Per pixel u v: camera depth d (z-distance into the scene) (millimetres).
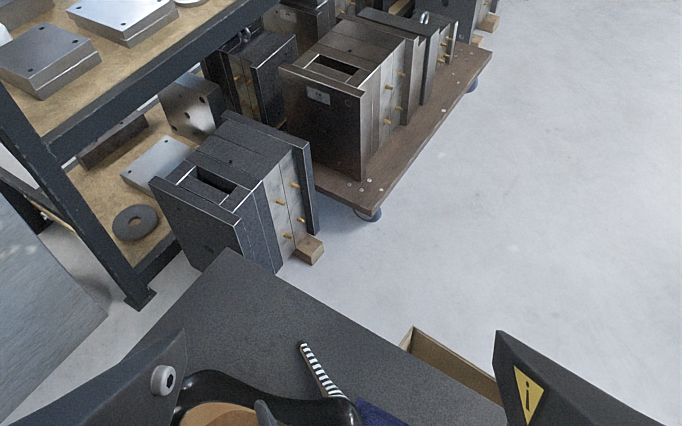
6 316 1039
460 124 1707
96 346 1260
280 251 1276
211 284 662
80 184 1488
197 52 1127
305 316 624
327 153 1357
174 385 115
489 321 1243
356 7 1775
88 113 956
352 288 1324
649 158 1559
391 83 1314
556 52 1938
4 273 993
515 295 1284
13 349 1089
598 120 1681
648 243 1361
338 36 1294
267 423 261
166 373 103
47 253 1061
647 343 1185
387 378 569
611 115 1693
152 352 108
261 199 1084
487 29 2042
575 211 1444
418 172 1576
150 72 1037
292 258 1396
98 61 1055
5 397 1126
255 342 606
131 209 1398
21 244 998
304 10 1581
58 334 1184
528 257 1354
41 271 1067
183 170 1087
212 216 1002
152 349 109
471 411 541
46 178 929
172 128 1599
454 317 1255
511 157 1595
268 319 624
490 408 542
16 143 852
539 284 1300
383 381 567
